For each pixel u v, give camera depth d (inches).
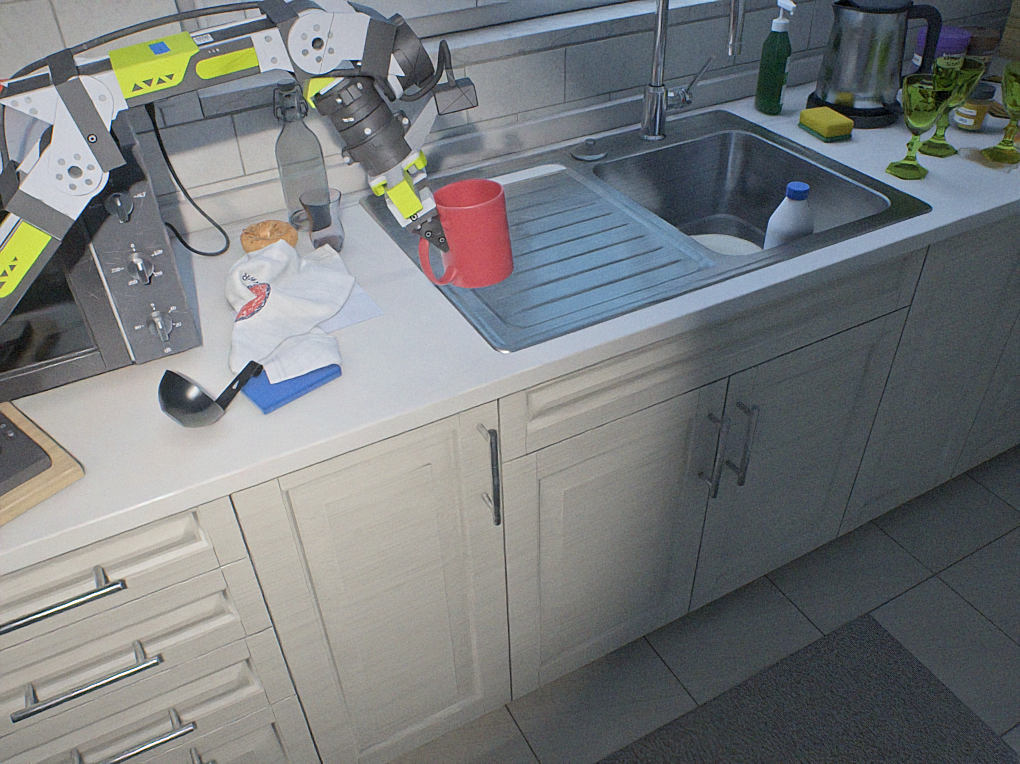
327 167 55.02
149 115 47.45
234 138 51.64
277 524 40.03
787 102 66.86
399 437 40.66
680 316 43.11
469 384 39.24
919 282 54.91
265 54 29.50
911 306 56.06
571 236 50.61
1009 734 60.99
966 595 71.04
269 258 44.87
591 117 62.04
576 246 49.61
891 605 70.62
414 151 33.56
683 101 60.48
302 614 44.35
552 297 45.25
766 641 68.39
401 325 43.39
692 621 70.26
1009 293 61.75
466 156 58.94
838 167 56.51
